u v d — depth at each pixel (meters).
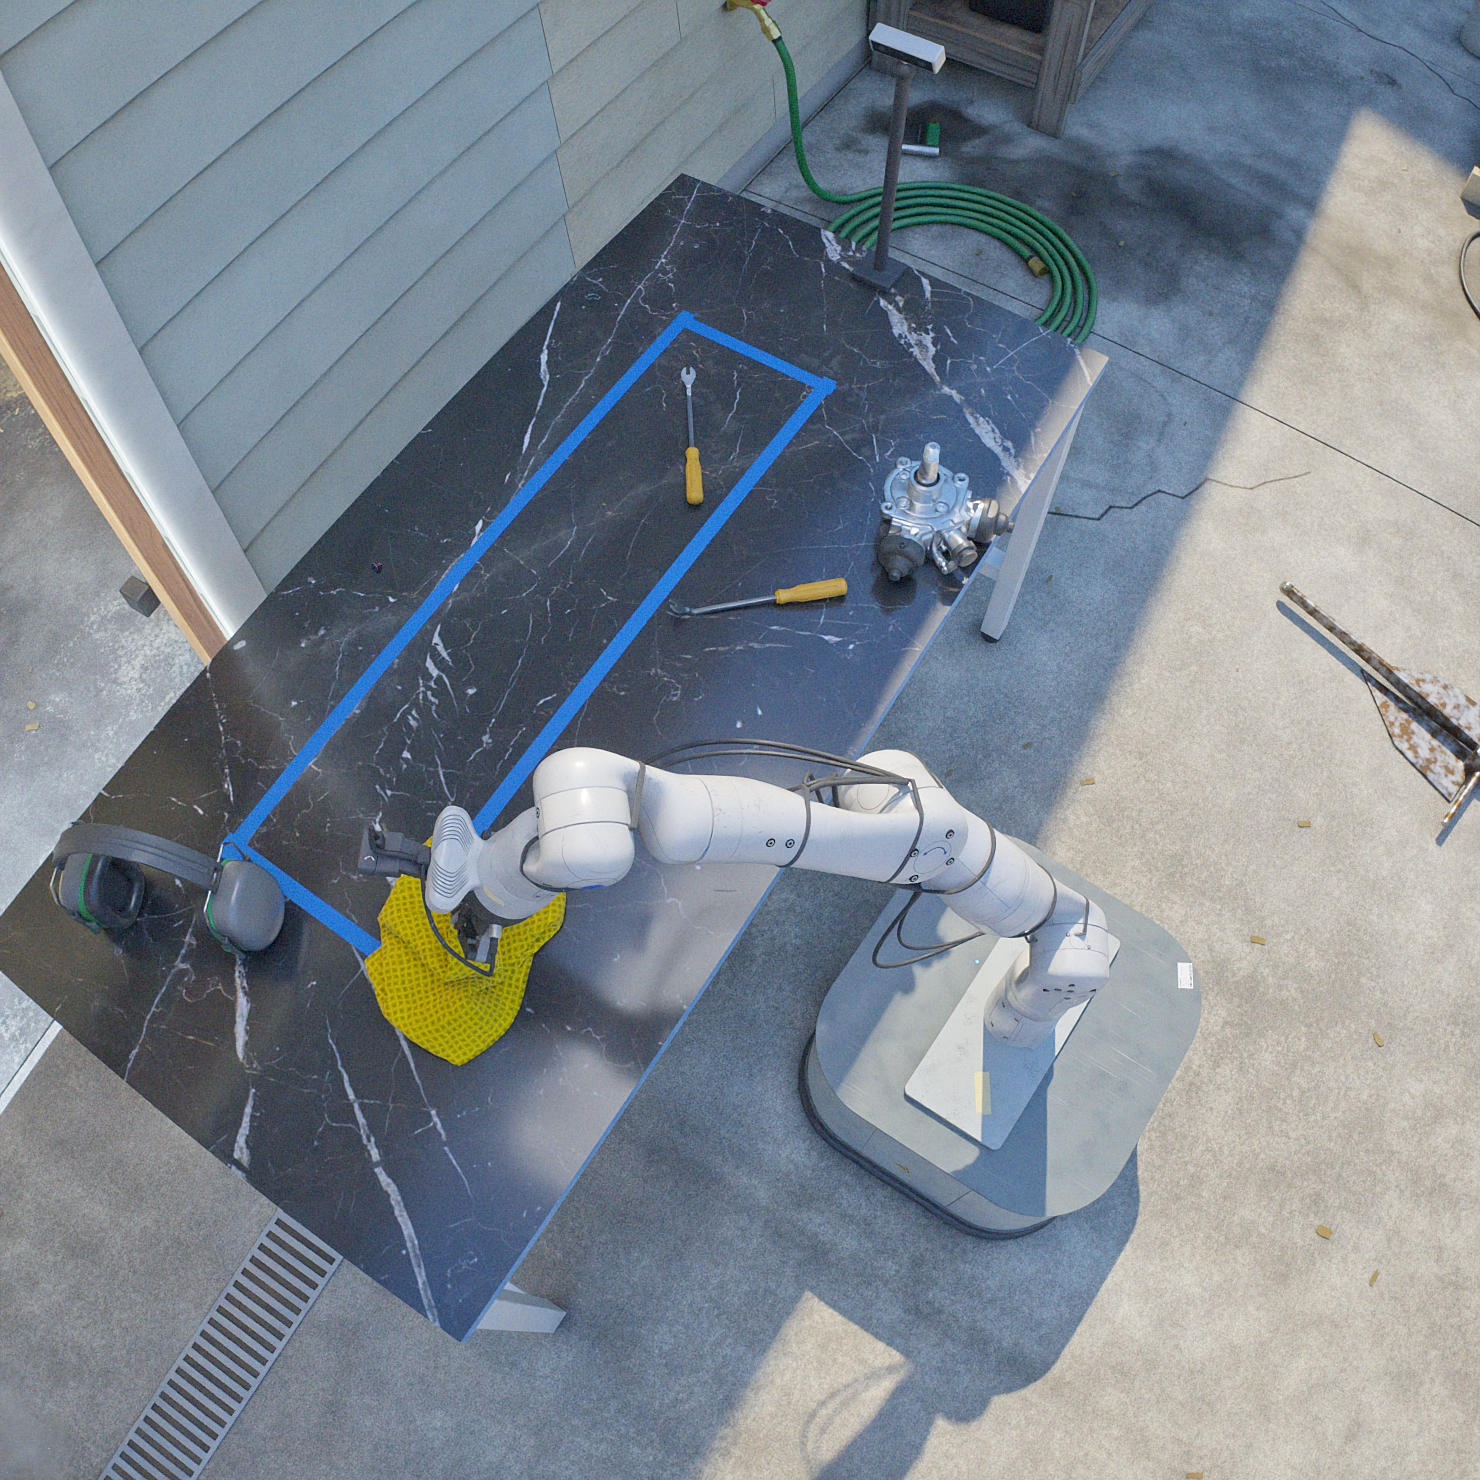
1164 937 1.739
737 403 1.611
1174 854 2.116
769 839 1.000
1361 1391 1.714
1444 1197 1.845
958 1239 1.839
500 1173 1.190
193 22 1.279
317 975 1.276
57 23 1.128
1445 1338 1.743
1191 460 2.496
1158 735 2.216
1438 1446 1.668
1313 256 2.797
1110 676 2.268
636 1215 1.855
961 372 1.639
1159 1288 1.799
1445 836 2.129
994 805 2.155
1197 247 2.792
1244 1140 1.898
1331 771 2.186
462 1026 1.227
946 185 2.839
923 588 1.486
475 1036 1.235
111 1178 1.856
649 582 1.488
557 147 2.095
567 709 1.413
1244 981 2.015
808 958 2.036
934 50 1.359
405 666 1.437
